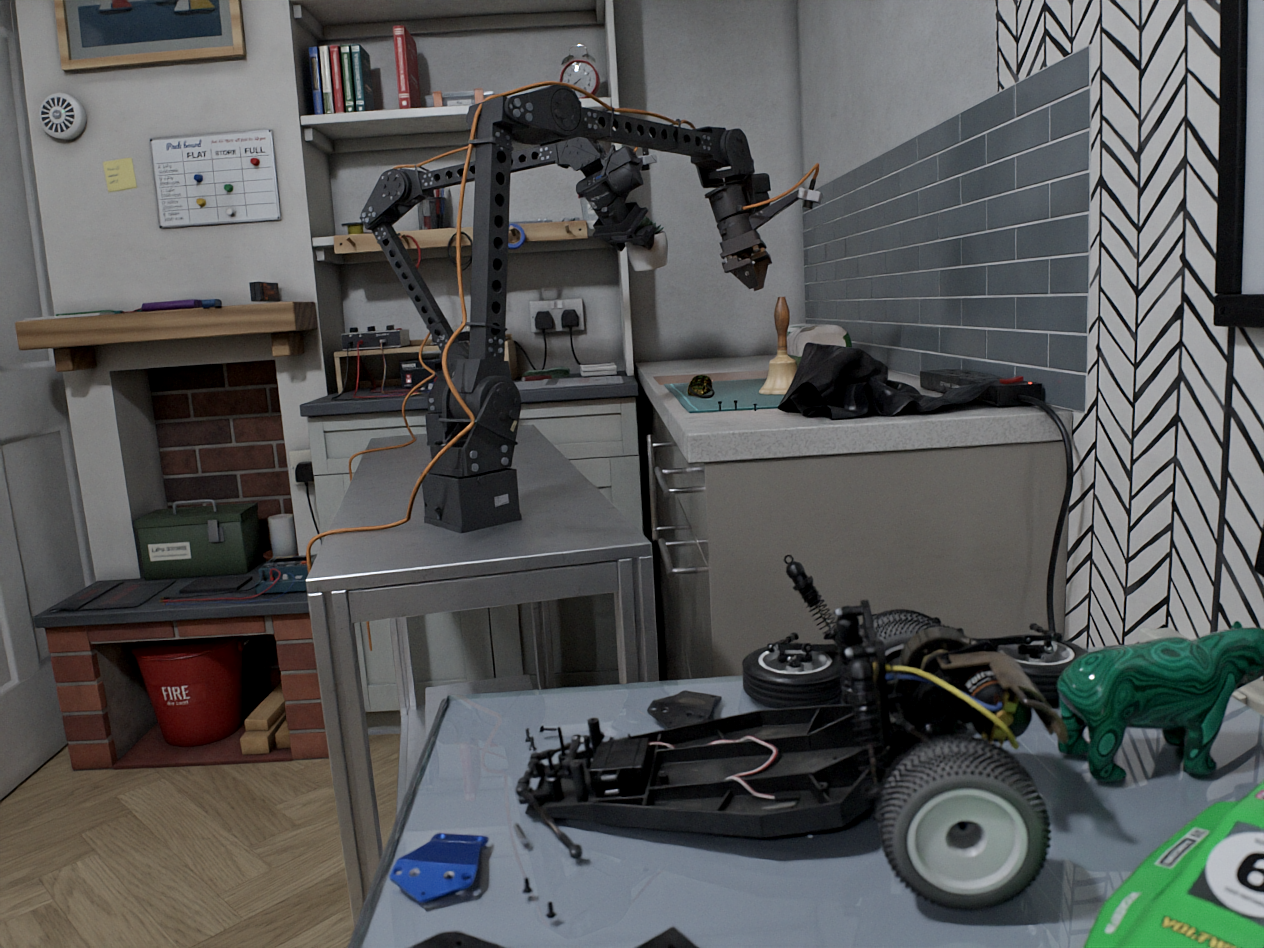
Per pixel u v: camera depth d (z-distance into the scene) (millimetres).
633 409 2203
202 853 1865
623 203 1764
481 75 2478
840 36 2084
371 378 2609
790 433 1150
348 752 1004
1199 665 577
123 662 2341
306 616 2194
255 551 2505
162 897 1717
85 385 2344
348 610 974
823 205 2342
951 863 466
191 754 2290
